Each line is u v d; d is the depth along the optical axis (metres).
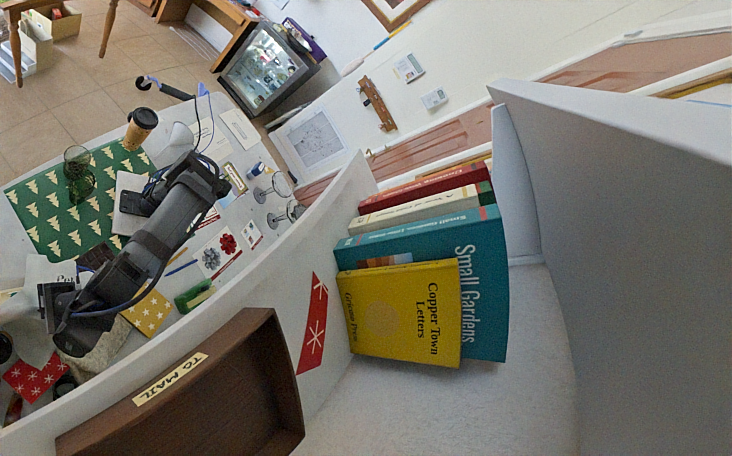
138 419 0.171
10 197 0.795
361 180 0.218
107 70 1.581
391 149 0.425
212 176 0.328
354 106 0.600
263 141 1.559
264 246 0.786
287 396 0.185
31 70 1.537
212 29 1.441
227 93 1.576
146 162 0.798
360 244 0.164
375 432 0.106
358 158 0.220
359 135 0.697
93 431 0.186
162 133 0.802
